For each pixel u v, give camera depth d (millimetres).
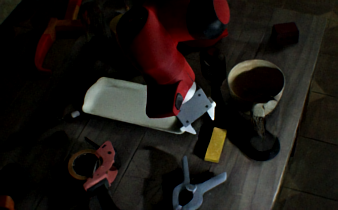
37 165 1420
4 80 2735
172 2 933
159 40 898
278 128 1430
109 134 1470
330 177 2166
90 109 1524
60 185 1371
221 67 1371
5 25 3048
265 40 1665
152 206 1306
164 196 1322
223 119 1469
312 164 2219
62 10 3082
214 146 1393
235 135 1429
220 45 1667
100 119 1509
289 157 2039
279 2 2951
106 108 1525
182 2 919
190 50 1663
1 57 2860
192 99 1009
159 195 1326
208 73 1398
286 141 1399
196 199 1273
